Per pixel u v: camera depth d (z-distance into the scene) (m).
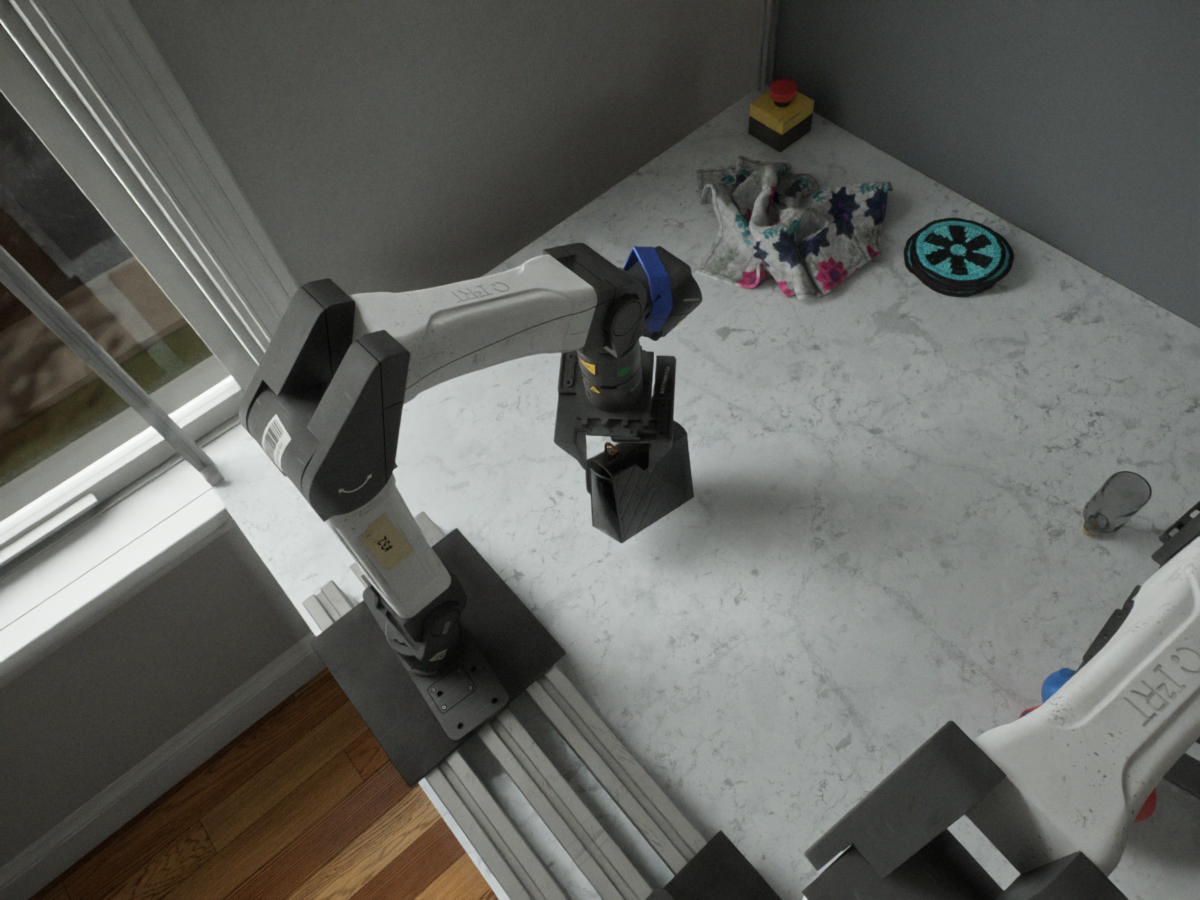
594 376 0.746
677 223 1.215
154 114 0.896
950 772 0.348
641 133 1.441
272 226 1.086
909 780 0.359
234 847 1.683
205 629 1.521
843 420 1.017
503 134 1.241
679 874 0.740
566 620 0.921
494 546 0.976
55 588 1.242
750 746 0.834
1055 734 0.359
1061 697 0.374
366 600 0.895
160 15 0.852
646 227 1.218
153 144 0.918
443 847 1.643
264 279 1.113
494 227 1.351
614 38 1.265
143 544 1.266
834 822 0.791
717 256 1.168
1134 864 0.751
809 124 1.272
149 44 0.843
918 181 1.209
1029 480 0.951
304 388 0.544
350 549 0.642
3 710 1.323
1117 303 1.064
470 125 1.191
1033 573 0.896
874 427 1.007
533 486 1.013
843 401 1.030
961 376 1.032
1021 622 0.870
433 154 1.181
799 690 0.857
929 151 1.183
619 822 0.810
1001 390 1.016
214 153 0.955
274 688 1.771
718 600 0.915
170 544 1.261
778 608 0.903
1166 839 0.759
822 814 0.796
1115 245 1.051
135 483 1.319
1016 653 0.855
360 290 1.251
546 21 1.164
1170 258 1.007
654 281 0.707
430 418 1.080
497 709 0.821
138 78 0.861
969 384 1.025
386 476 0.559
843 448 0.997
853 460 0.987
